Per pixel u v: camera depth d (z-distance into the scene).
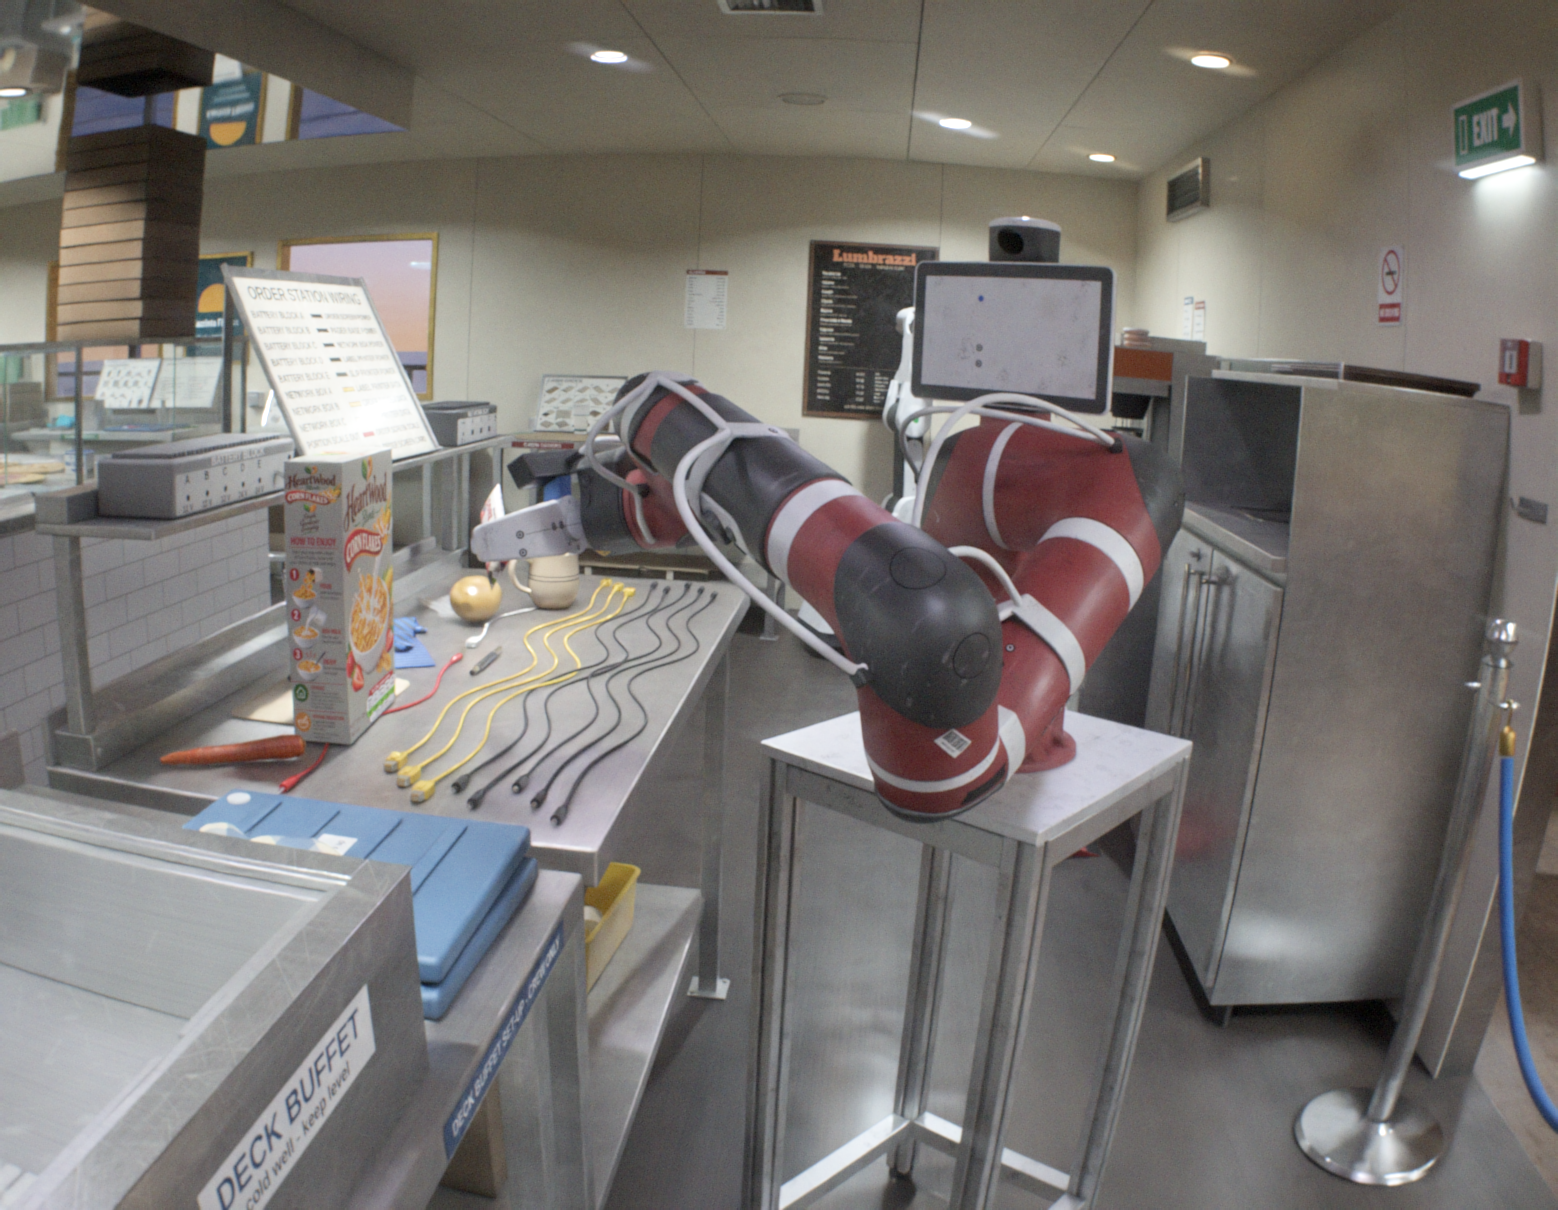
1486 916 1.882
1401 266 2.444
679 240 5.781
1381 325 2.584
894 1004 2.366
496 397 6.023
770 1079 1.437
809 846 3.172
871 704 0.827
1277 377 2.323
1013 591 0.954
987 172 5.571
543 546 1.172
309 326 1.577
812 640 0.786
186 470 1.118
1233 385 2.837
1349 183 2.752
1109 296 1.187
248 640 1.534
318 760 1.208
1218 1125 1.896
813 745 1.362
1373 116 2.544
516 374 5.990
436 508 6.171
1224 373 2.733
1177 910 2.515
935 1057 2.165
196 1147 0.400
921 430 5.138
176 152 3.067
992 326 1.285
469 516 6.099
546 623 1.898
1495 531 1.986
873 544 0.807
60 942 0.654
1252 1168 1.757
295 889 0.631
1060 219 5.582
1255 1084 2.019
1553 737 1.804
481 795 1.142
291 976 0.521
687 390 0.986
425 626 1.835
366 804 1.114
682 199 5.738
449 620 1.883
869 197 5.653
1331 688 2.079
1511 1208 1.514
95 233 2.979
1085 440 1.142
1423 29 2.178
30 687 2.529
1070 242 5.600
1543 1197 1.521
